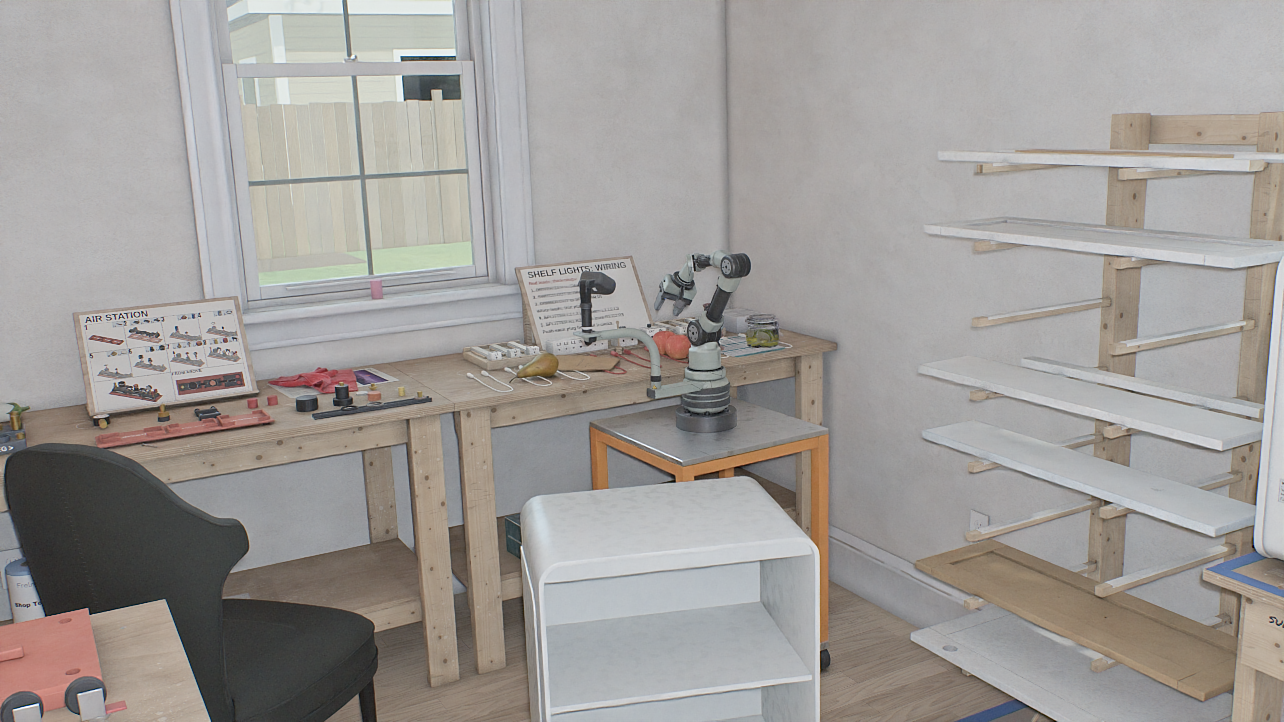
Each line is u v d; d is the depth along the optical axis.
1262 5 2.463
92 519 2.197
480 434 3.362
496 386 3.440
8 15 3.145
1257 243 2.184
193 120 3.400
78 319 3.286
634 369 3.601
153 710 1.617
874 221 3.654
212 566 2.262
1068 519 3.123
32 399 3.339
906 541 3.729
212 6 3.456
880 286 3.671
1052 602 2.616
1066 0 2.901
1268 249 2.095
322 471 3.792
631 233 4.195
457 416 3.347
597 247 4.138
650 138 4.164
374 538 3.823
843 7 3.646
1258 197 2.360
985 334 3.300
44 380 3.345
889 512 3.784
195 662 2.322
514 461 4.127
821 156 3.844
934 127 3.366
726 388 3.319
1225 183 2.592
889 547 3.809
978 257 3.283
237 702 2.421
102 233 3.352
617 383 3.509
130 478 2.162
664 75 4.147
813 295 3.986
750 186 4.230
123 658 1.776
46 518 2.233
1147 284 2.806
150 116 3.359
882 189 3.601
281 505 3.746
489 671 3.515
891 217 3.582
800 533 2.156
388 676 3.509
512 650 3.651
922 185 3.442
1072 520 3.112
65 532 2.227
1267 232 2.356
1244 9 2.499
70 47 3.230
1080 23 2.874
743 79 4.177
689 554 2.117
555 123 3.976
